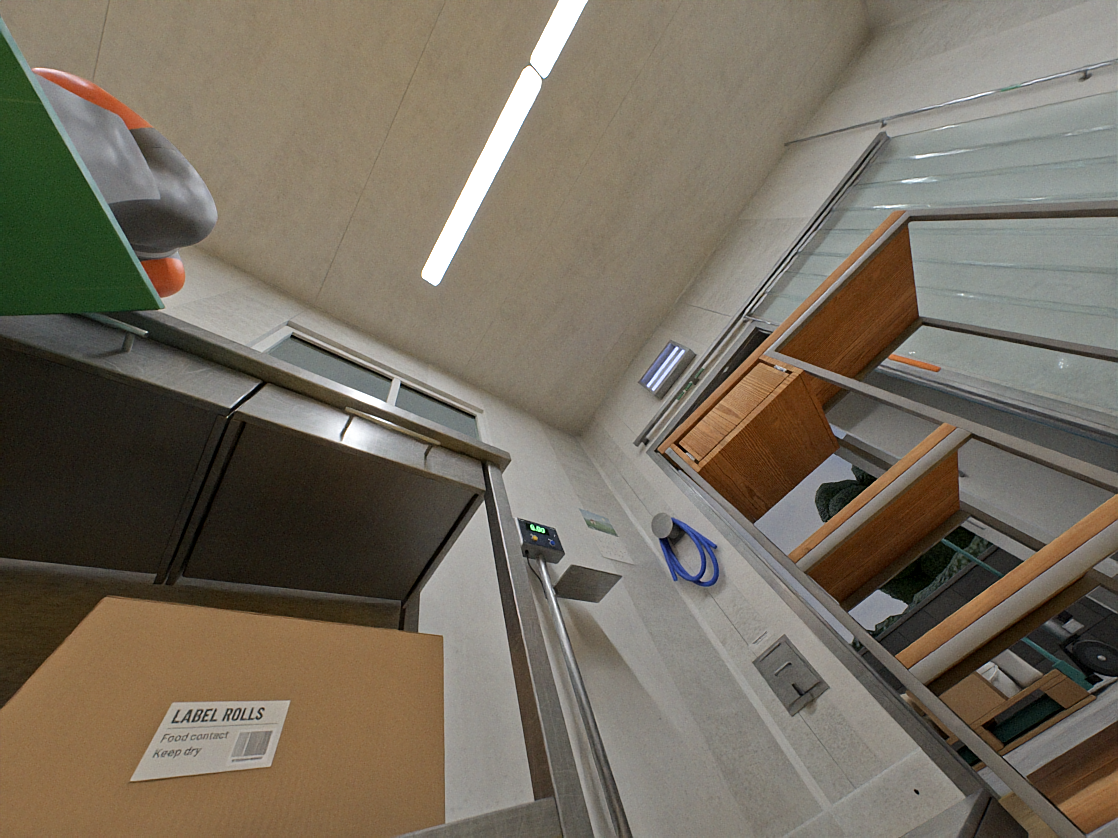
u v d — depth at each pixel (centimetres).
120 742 28.6
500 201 253.4
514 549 63.1
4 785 24.3
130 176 41.6
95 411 47.5
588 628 140.9
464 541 139.6
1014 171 170.4
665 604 194.5
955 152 195.0
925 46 236.6
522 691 44.2
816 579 84.3
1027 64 184.3
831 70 283.2
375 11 190.6
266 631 41.0
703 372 276.7
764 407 98.6
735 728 144.1
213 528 60.9
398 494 69.8
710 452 103.4
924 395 251.3
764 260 273.2
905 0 250.0
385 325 269.0
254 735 33.8
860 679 143.0
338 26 189.0
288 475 60.6
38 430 46.5
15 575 62.6
